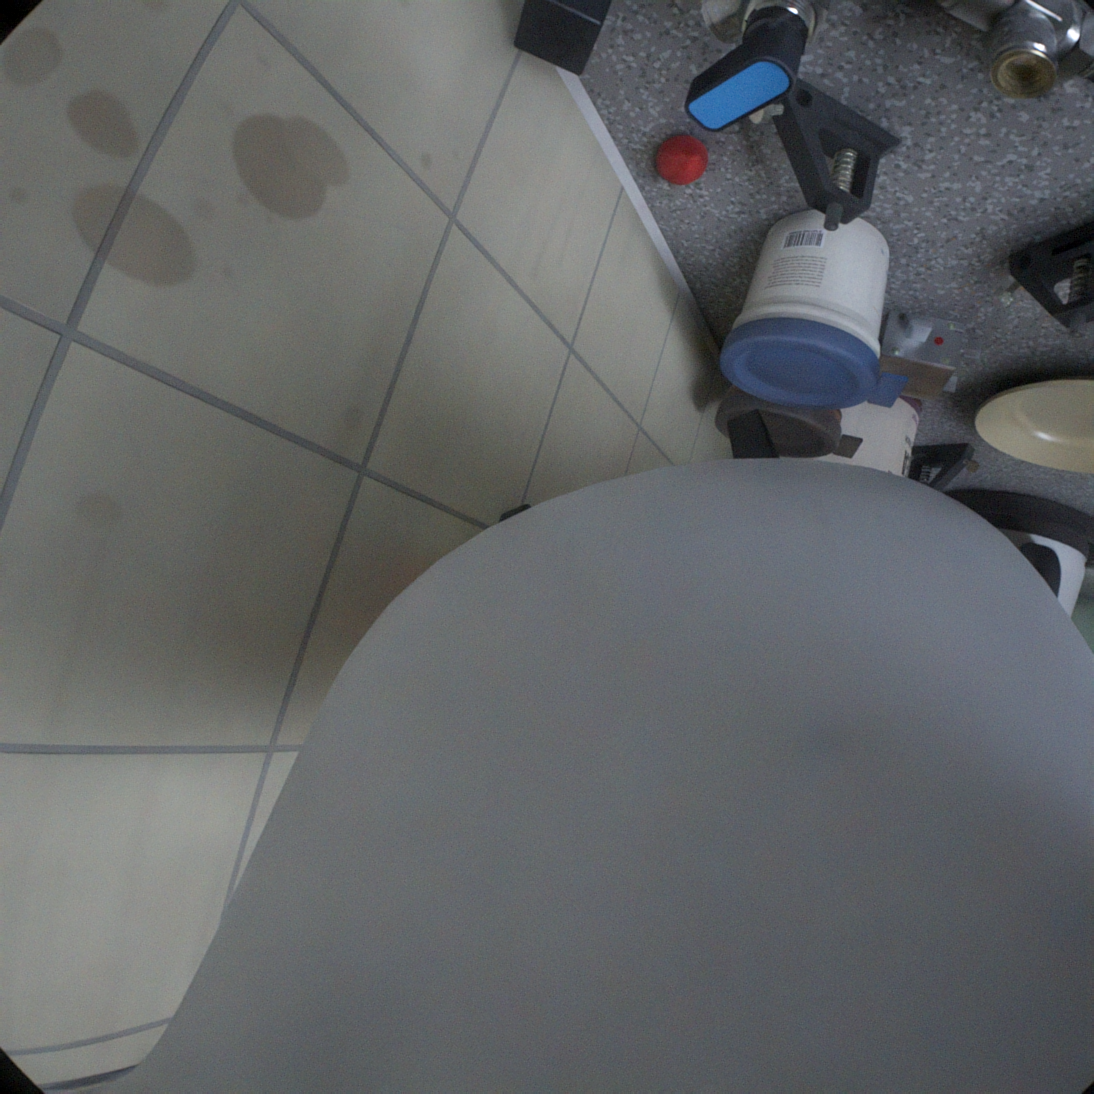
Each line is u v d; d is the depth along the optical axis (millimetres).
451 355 249
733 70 166
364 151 194
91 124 128
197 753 189
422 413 242
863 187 242
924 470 532
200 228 157
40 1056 150
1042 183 239
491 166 244
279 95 165
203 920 200
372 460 226
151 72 136
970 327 356
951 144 240
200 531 177
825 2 162
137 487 159
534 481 316
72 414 142
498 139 243
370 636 57
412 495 246
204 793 193
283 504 199
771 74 163
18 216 121
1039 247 271
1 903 142
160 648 173
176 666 178
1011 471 525
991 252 291
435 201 224
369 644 55
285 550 203
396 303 220
